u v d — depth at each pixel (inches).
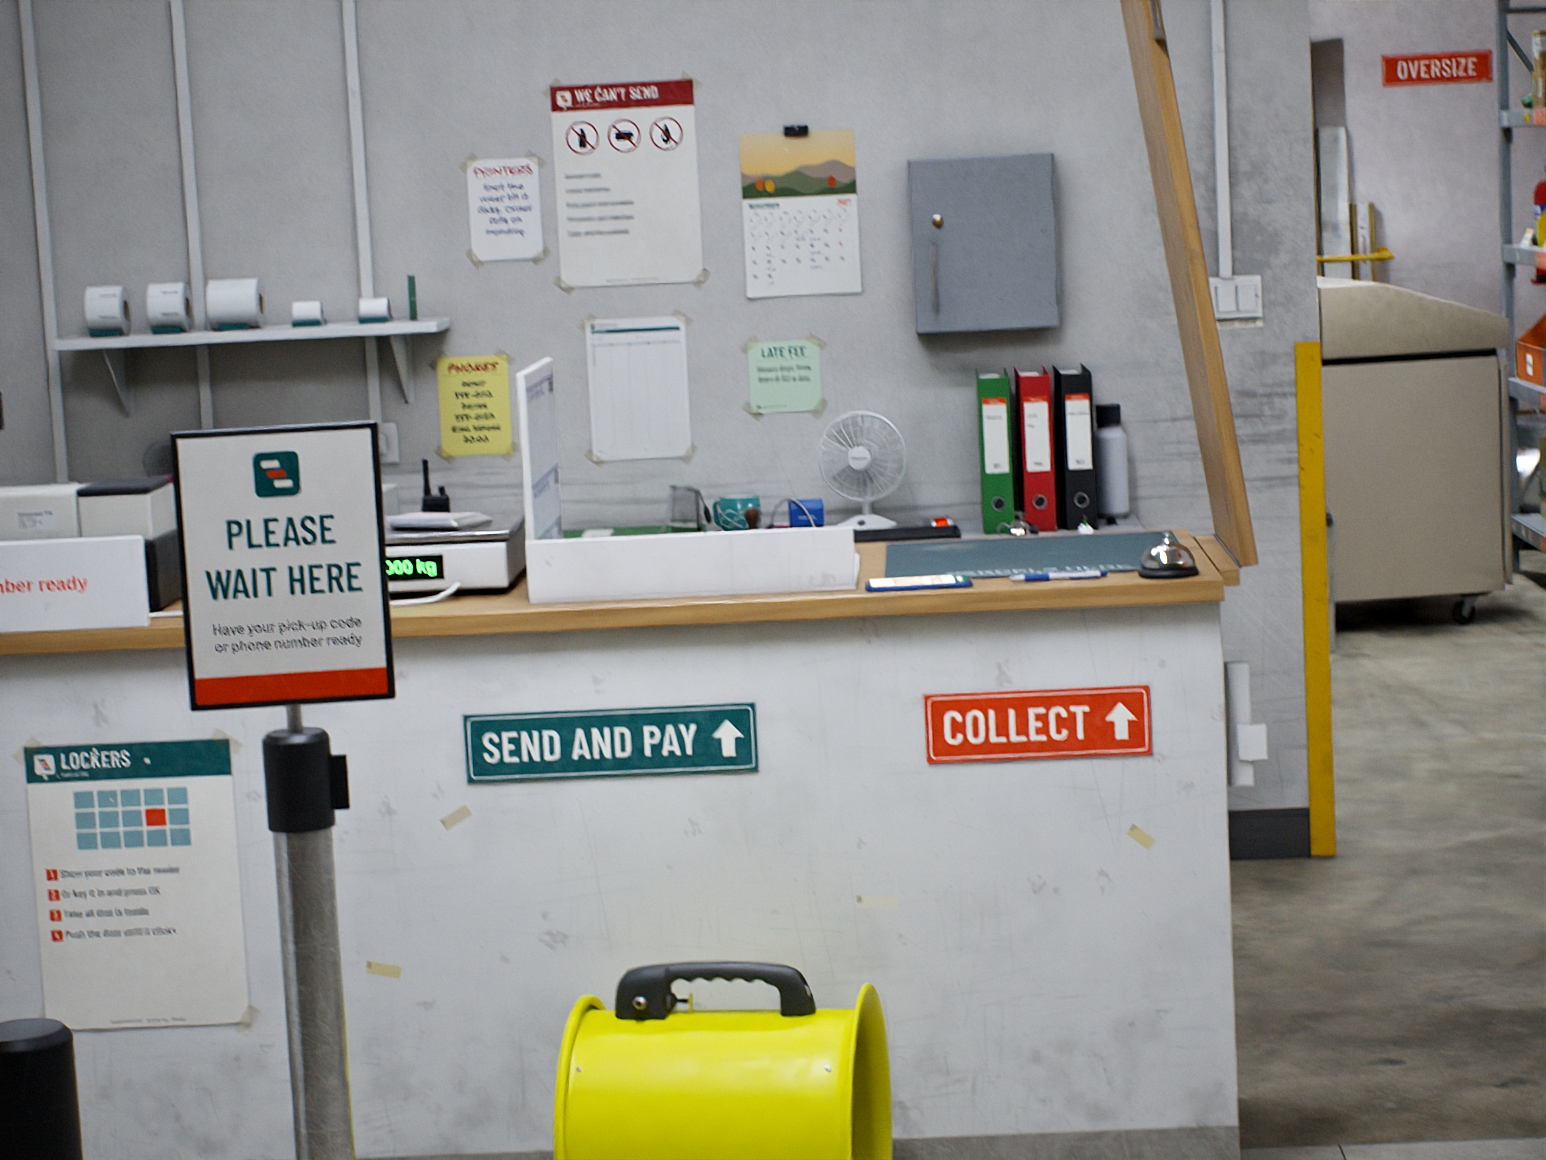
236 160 269.33
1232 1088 184.16
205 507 133.58
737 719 182.56
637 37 266.61
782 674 182.27
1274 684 271.11
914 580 182.60
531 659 182.78
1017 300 264.58
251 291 264.57
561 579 183.52
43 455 273.19
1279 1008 226.34
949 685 181.93
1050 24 265.02
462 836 184.25
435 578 187.99
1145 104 190.72
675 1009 184.99
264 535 133.91
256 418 272.00
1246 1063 213.36
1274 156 265.58
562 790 183.66
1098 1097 184.57
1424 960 237.30
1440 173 493.93
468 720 183.24
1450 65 491.66
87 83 269.06
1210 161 265.86
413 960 185.30
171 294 264.95
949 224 264.04
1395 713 337.82
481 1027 185.63
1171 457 269.08
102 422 272.61
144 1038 186.58
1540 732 323.20
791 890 183.82
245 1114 186.89
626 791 183.51
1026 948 183.65
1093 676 181.51
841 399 269.66
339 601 134.48
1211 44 264.66
